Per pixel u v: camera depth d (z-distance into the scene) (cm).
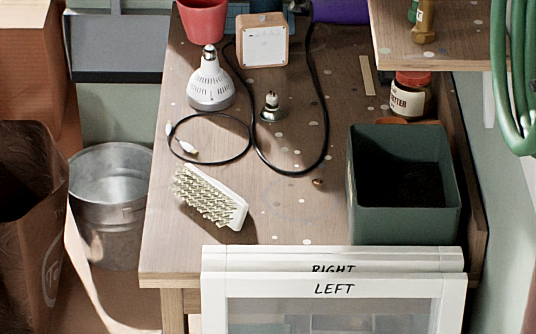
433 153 205.0
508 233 170.4
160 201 201.8
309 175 208.8
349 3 245.9
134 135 312.9
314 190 205.4
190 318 272.4
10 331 278.6
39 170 302.0
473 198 190.0
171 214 199.1
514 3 134.1
